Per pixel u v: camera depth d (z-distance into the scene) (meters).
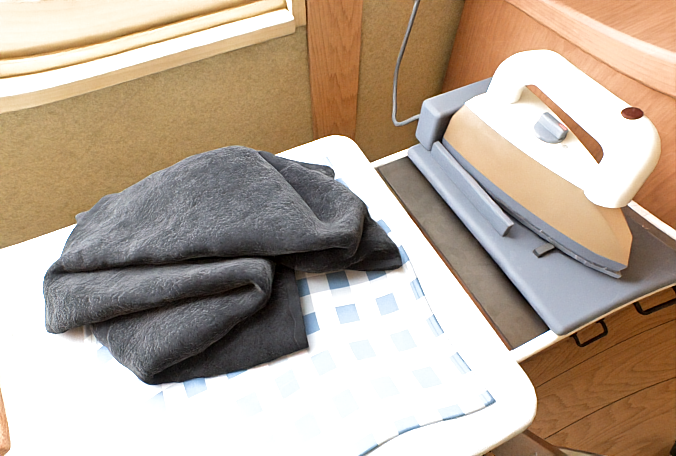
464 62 0.644
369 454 0.289
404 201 0.448
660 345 1.114
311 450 0.291
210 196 0.362
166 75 0.501
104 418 0.307
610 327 1.142
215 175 0.372
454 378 0.315
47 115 0.476
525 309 0.373
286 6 0.506
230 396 0.313
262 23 0.488
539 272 0.374
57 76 0.441
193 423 0.304
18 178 0.523
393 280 0.364
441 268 0.371
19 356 0.338
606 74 0.446
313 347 0.333
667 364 1.088
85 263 0.345
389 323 0.342
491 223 0.403
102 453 0.294
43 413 0.312
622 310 1.057
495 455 0.911
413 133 0.814
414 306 0.350
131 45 0.464
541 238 0.394
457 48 0.647
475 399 0.306
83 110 0.489
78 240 0.380
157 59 0.459
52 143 0.505
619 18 0.433
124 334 0.325
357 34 0.564
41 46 0.437
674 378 1.070
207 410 0.308
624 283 0.365
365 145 0.777
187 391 0.316
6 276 0.382
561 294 0.361
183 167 0.381
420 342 0.332
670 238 0.410
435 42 0.650
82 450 0.297
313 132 0.682
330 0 0.507
